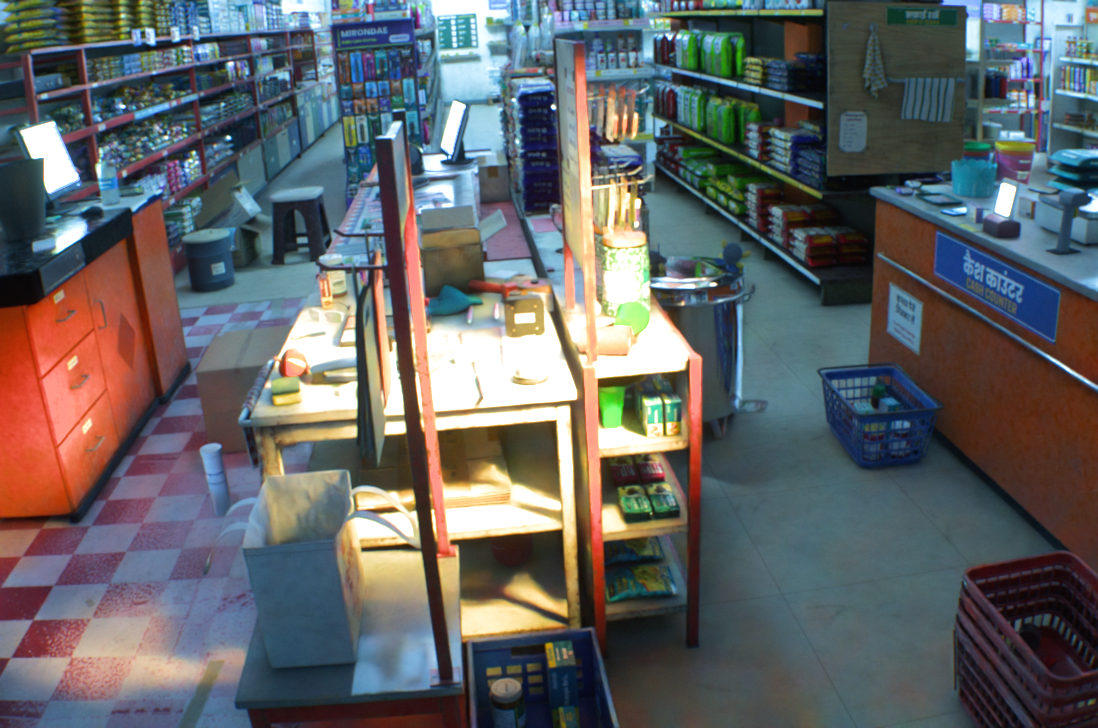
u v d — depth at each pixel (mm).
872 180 5099
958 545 2831
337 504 1938
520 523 2262
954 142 4917
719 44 6672
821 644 2436
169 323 4436
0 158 4579
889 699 2202
